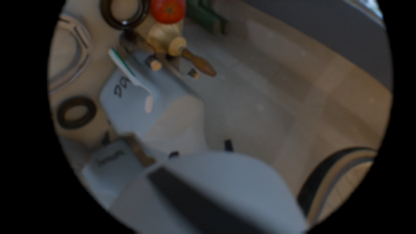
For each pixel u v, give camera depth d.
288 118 0.865
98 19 0.213
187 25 1.393
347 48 0.330
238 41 1.402
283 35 1.183
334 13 0.319
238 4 1.320
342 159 0.335
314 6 0.341
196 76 0.352
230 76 1.014
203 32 1.369
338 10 0.311
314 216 0.234
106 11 0.205
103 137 0.364
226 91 0.905
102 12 0.201
